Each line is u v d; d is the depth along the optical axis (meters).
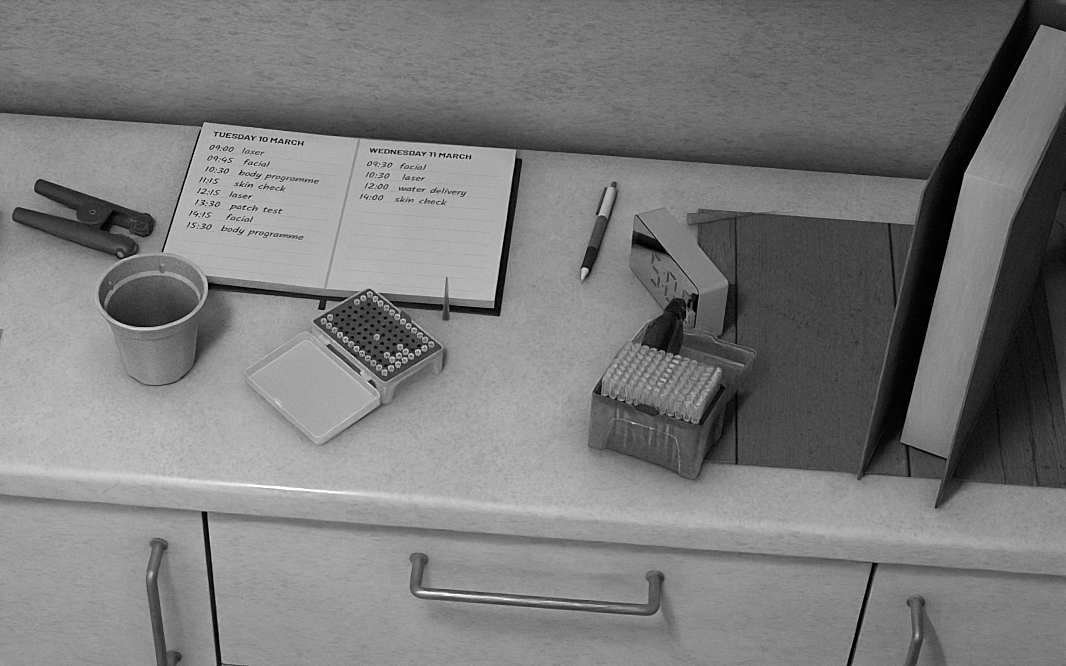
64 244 1.973
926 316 1.849
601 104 2.069
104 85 2.090
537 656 1.934
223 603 1.910
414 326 1.878
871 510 1.785
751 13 1.983
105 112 2.114
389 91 2.074
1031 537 1.771
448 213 2.004
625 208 2.040
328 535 1.834
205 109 2.104
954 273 1.681
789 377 1.886
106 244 1.951
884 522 1.777
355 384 1.863
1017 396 1.881
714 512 1.777
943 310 1.711
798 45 2.005
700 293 1.866
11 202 2.011
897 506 1.789
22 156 2.058
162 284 1.859
